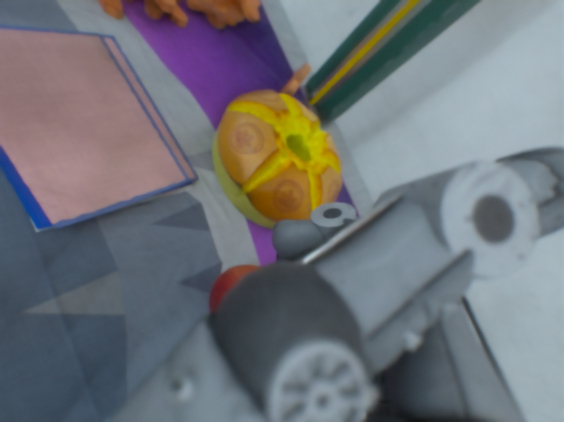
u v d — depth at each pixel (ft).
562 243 1.420
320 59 2.207
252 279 0.172
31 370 0.526
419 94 1.731
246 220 0.980
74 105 0.698
